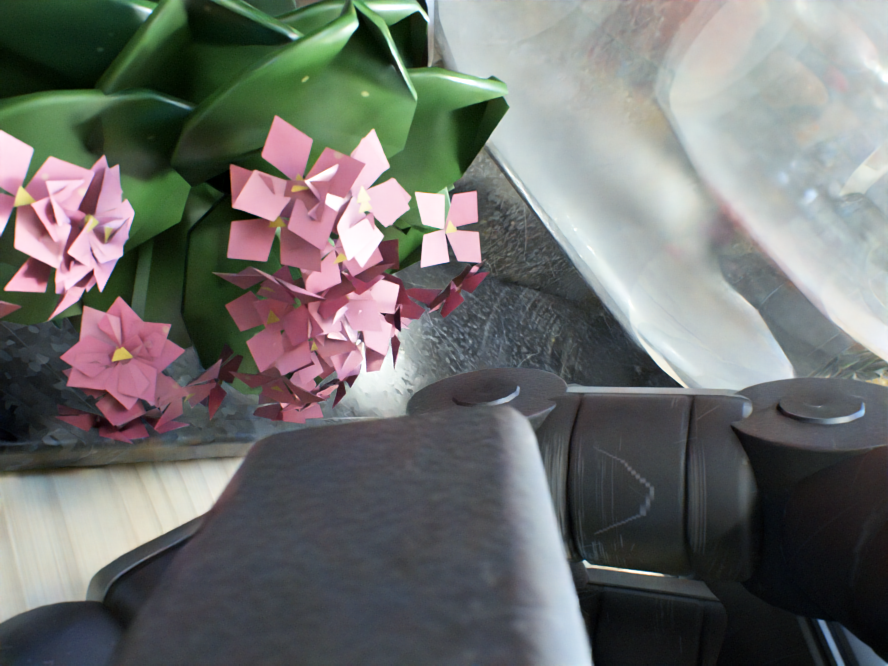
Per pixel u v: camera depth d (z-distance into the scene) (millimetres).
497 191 298
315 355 120
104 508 146
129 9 71
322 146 87
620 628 97
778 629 86
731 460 80
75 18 70
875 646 66
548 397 96
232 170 68
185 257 100
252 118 75
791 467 75
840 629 83
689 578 121
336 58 74
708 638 92
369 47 74
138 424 95
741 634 89
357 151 71
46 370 142
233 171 68
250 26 72
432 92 89
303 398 95
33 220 64
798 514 74
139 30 66
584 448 87
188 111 77
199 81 78
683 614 96
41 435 133
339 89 78
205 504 163
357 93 78
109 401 86
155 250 101
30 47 73
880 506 66
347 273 84
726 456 80
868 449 72
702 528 80
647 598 100
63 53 75
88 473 148
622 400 90
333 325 86
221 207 101
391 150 88
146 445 149
